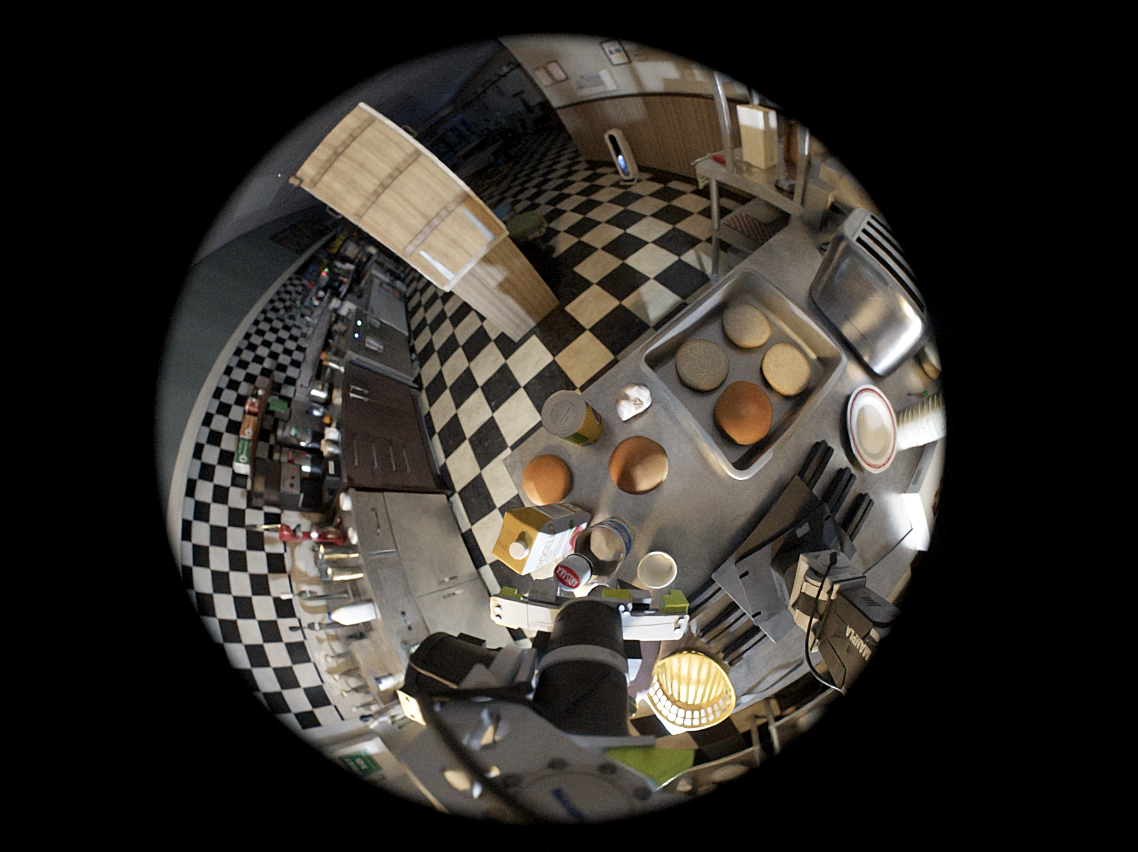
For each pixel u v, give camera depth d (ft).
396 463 5.077
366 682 2.057
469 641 0.395
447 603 3.640
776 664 0.579
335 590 3.178
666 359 1.354
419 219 2.732
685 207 4.500
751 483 1.007
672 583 1.084
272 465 2.775
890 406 0.488
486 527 5.315
